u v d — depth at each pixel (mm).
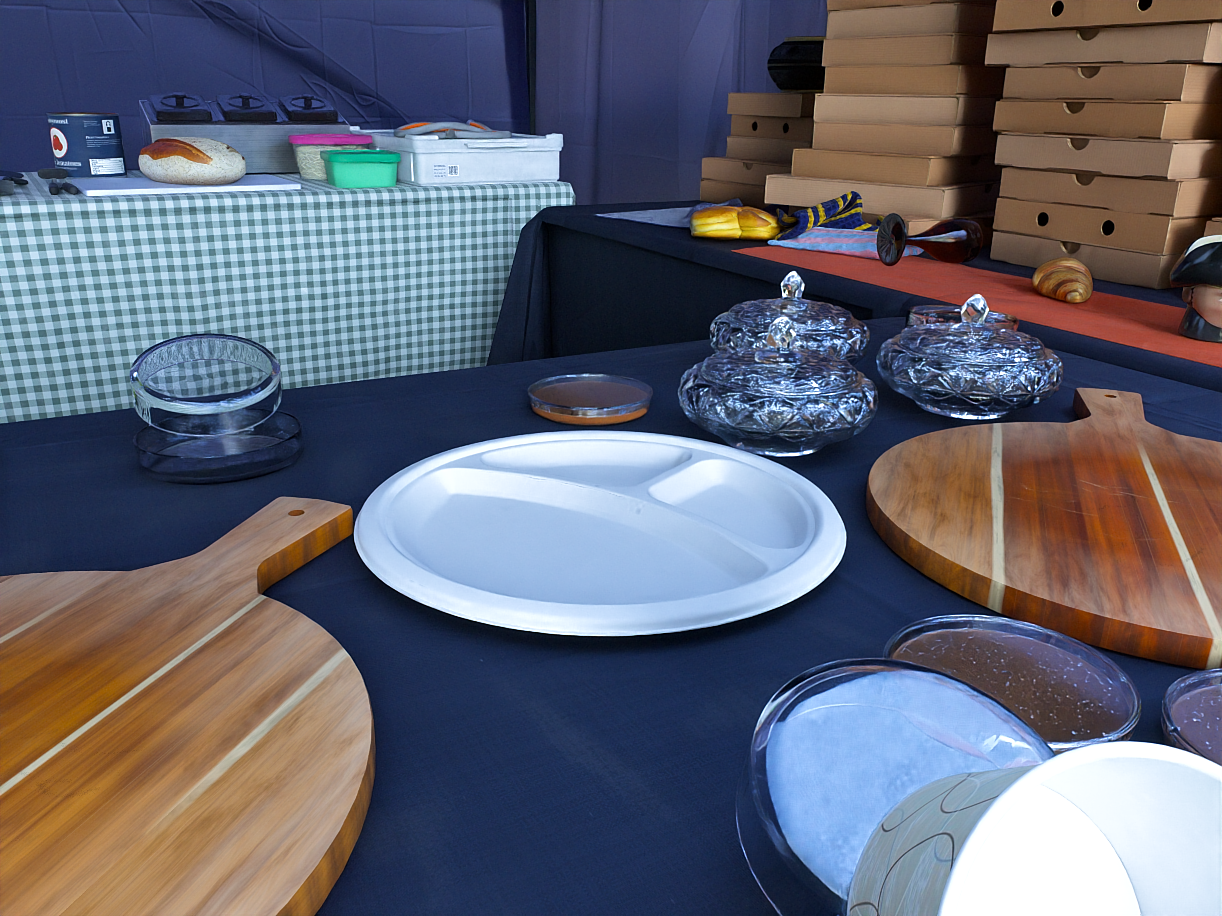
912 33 1612
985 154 1645
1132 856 247
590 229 1860
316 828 303
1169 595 453
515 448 638
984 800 208
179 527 548
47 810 309
